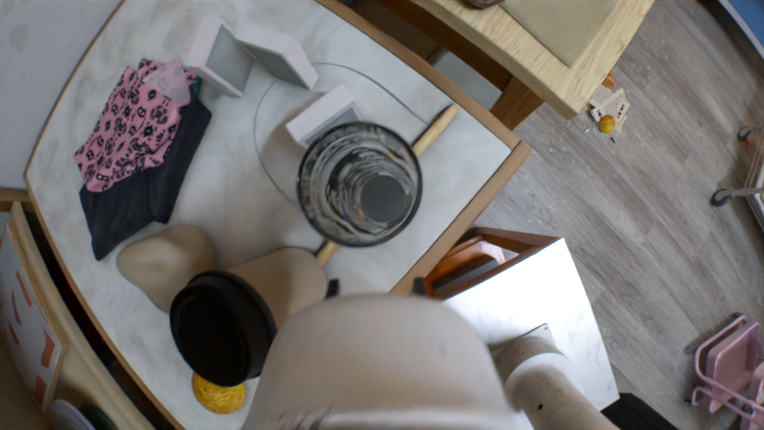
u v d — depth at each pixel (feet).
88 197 1.211
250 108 1.153
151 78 1.166
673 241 3.297
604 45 0.790
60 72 1.257
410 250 1.074
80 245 1.216
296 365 0.237
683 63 3.369
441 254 1.067
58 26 1.061
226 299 0.610
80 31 1.216
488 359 0.277
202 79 1.182
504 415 0.203
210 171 1.155
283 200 1.121
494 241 2.711
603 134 3.464
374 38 1.126
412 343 0.249
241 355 0.612
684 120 3.345
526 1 0.813
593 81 0.790
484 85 2.888
